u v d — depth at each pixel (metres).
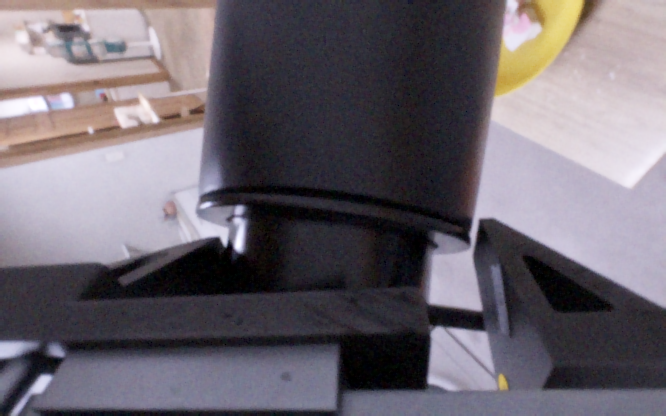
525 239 0.086
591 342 0.061
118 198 2.654
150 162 2.639
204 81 3.842
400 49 0.075
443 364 1.812
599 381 0.061
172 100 4.116
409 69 0.075
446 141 0.079
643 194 1.037
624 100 0.353
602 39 0.350
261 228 0.086
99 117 3.574
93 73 4.629
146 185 2.735
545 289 0.081
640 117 0.348
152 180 2.741
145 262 0.086
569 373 0.060
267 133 0.076
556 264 0.077
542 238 1.337
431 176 0.077
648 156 0.353
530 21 0.376
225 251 0.100
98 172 2.441
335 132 0.072
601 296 0.069
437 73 0.078
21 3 1.699
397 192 0.073
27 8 1.817
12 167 2.102
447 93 0.079
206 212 0.094
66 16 5.335
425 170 0.076
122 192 2.645
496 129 1.333
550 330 0.064
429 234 0.083
